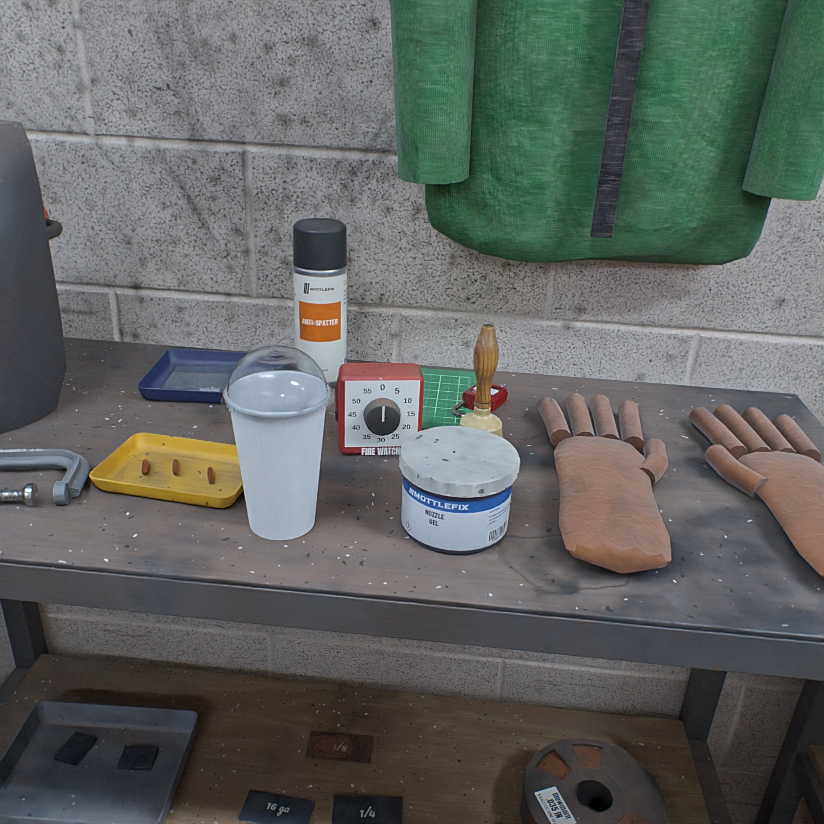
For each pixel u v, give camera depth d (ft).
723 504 2.577
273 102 3.156
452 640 2.131
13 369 2.718
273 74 3.110
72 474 2.431
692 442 2.974
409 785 3.811
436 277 3.410
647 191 2.850
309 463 2.197
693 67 2.625
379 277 3.435
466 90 2.668
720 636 2.040
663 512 2.516
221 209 3.367
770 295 3.307
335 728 4.103
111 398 3.092
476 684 4.420
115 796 3.678
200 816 3.612
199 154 3.274
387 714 4.203
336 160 3.233
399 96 2.692
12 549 2.189
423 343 3.550
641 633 2.060
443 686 4.450
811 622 2.061
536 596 2.107
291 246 3.411
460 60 2.602
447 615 2.095
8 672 4.733
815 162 2.668
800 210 3.147
